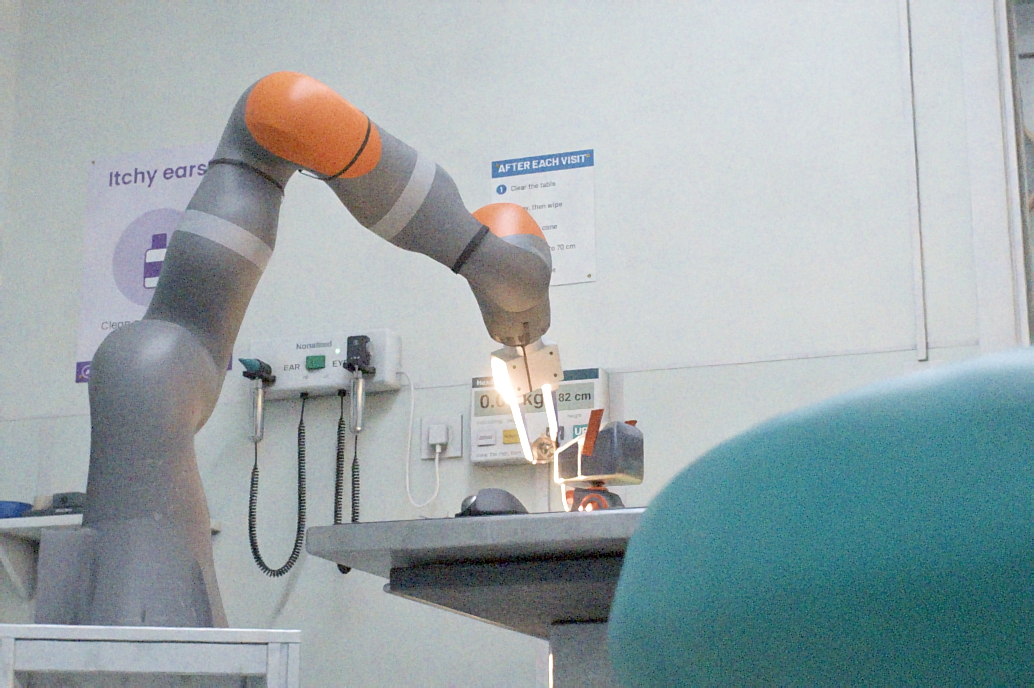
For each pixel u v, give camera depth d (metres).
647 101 3.774
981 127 3.528
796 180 3.635
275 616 3.763
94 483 2.568
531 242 2.851
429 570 2.393
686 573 0.327
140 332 2.597
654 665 0.343
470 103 3.899
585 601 2.515
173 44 4.169
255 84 2.726
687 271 3.661
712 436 3.566
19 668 2.318
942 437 0.281
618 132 3.778
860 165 3.601
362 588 3.718
